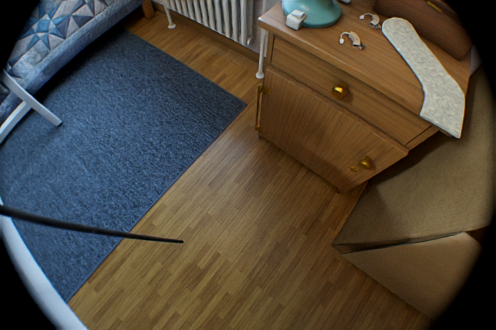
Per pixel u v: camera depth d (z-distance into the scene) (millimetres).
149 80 1078
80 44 1020
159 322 684
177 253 774
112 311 693
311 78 502
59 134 965
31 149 937
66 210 827
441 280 380
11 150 936
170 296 718
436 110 335
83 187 865
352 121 494
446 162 416
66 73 1118
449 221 306
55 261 748
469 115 419
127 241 789
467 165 340
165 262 762
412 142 443
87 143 944
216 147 936
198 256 770
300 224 811
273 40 489
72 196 850
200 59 1133
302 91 528
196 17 1017
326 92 504
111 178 880
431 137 559
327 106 511
